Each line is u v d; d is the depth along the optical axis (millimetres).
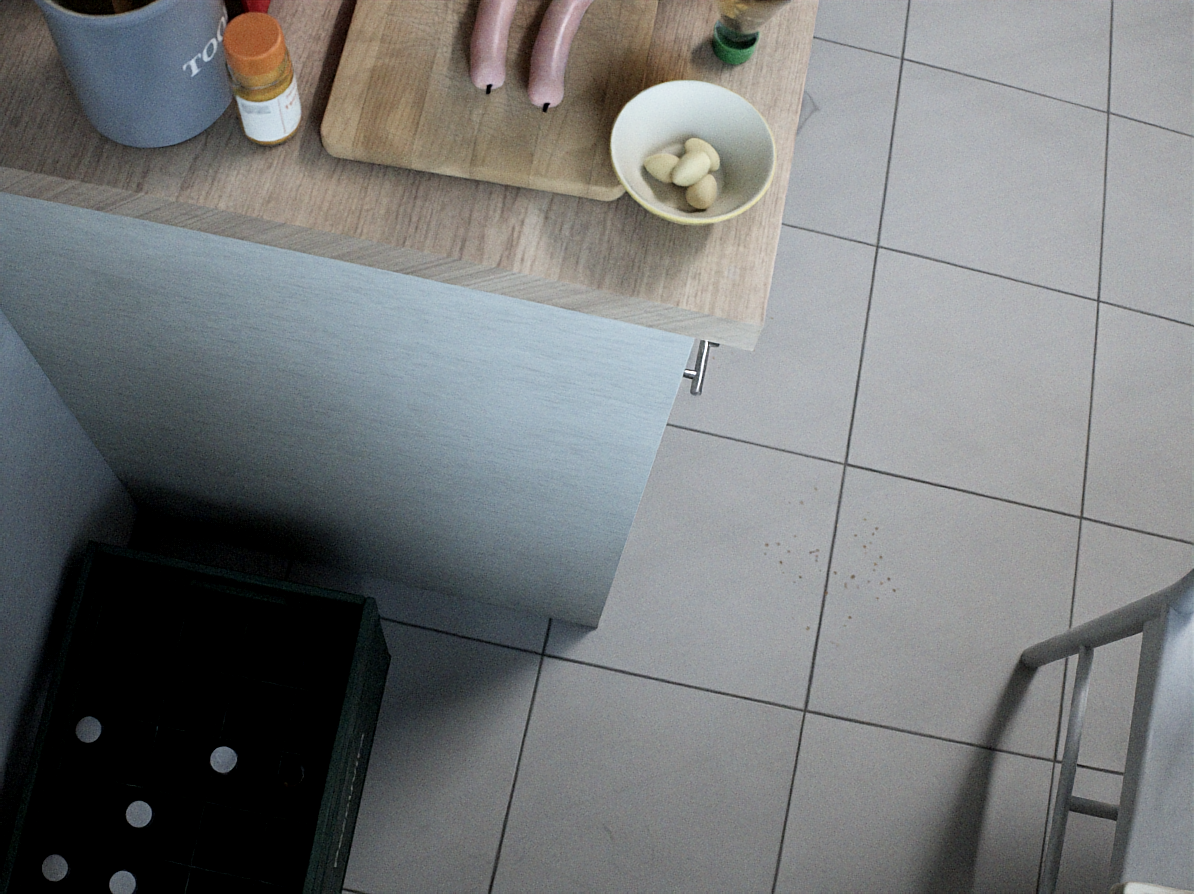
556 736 1758
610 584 1606
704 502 1872
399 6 997
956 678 1816
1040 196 2067
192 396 1316
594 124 974
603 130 973
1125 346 1994
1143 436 1948
